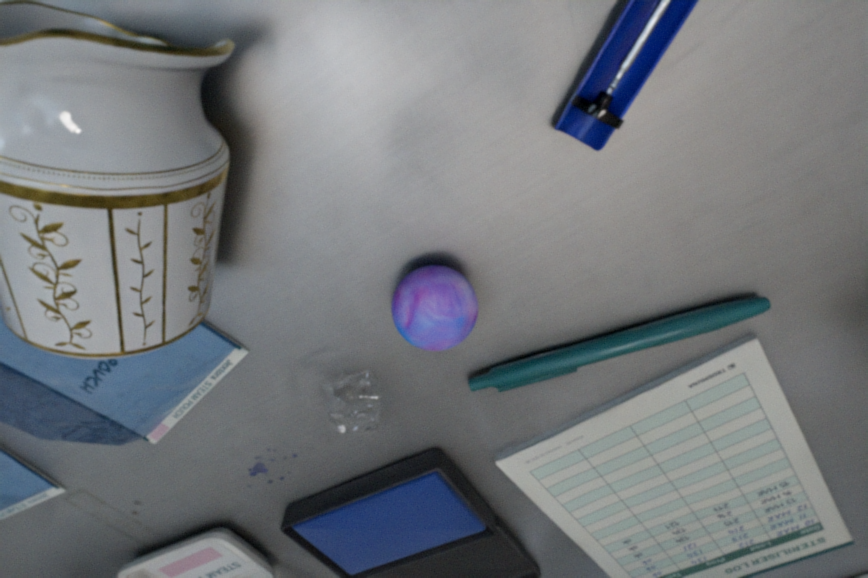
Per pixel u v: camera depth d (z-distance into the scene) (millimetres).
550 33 170
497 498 305
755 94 181
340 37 170
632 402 257
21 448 276
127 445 276
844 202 204
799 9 167
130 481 292
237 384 253
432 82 178
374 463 286
